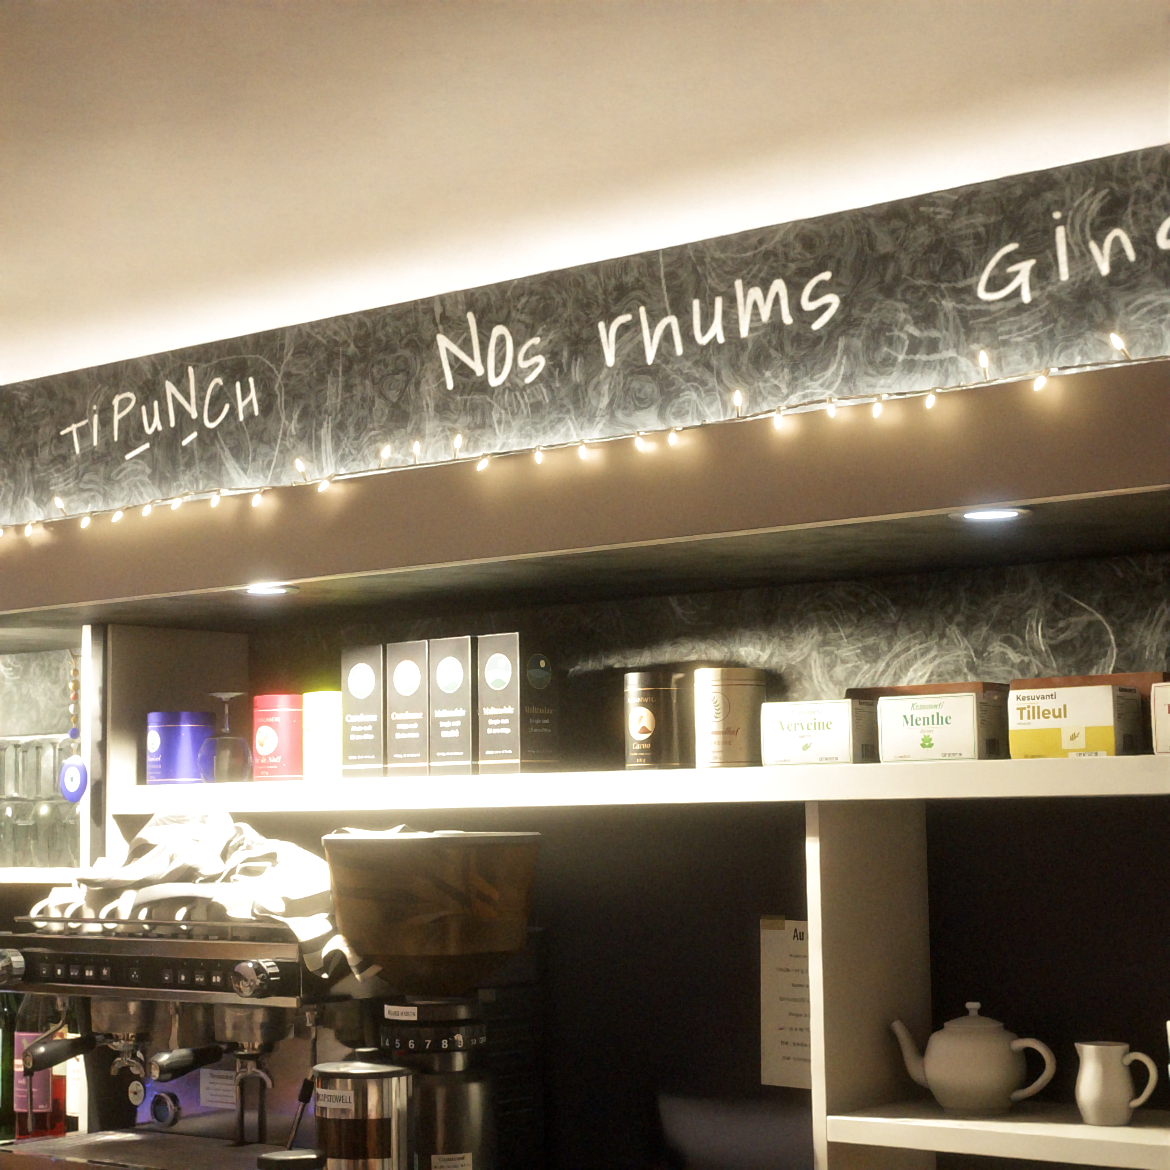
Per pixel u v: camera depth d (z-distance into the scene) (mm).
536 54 1850
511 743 2892
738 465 2307
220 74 1888
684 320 2456
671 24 1784
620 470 2401
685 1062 2983
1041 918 2680
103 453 3045
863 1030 2636
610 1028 3063
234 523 2767
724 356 2419
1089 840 2649
